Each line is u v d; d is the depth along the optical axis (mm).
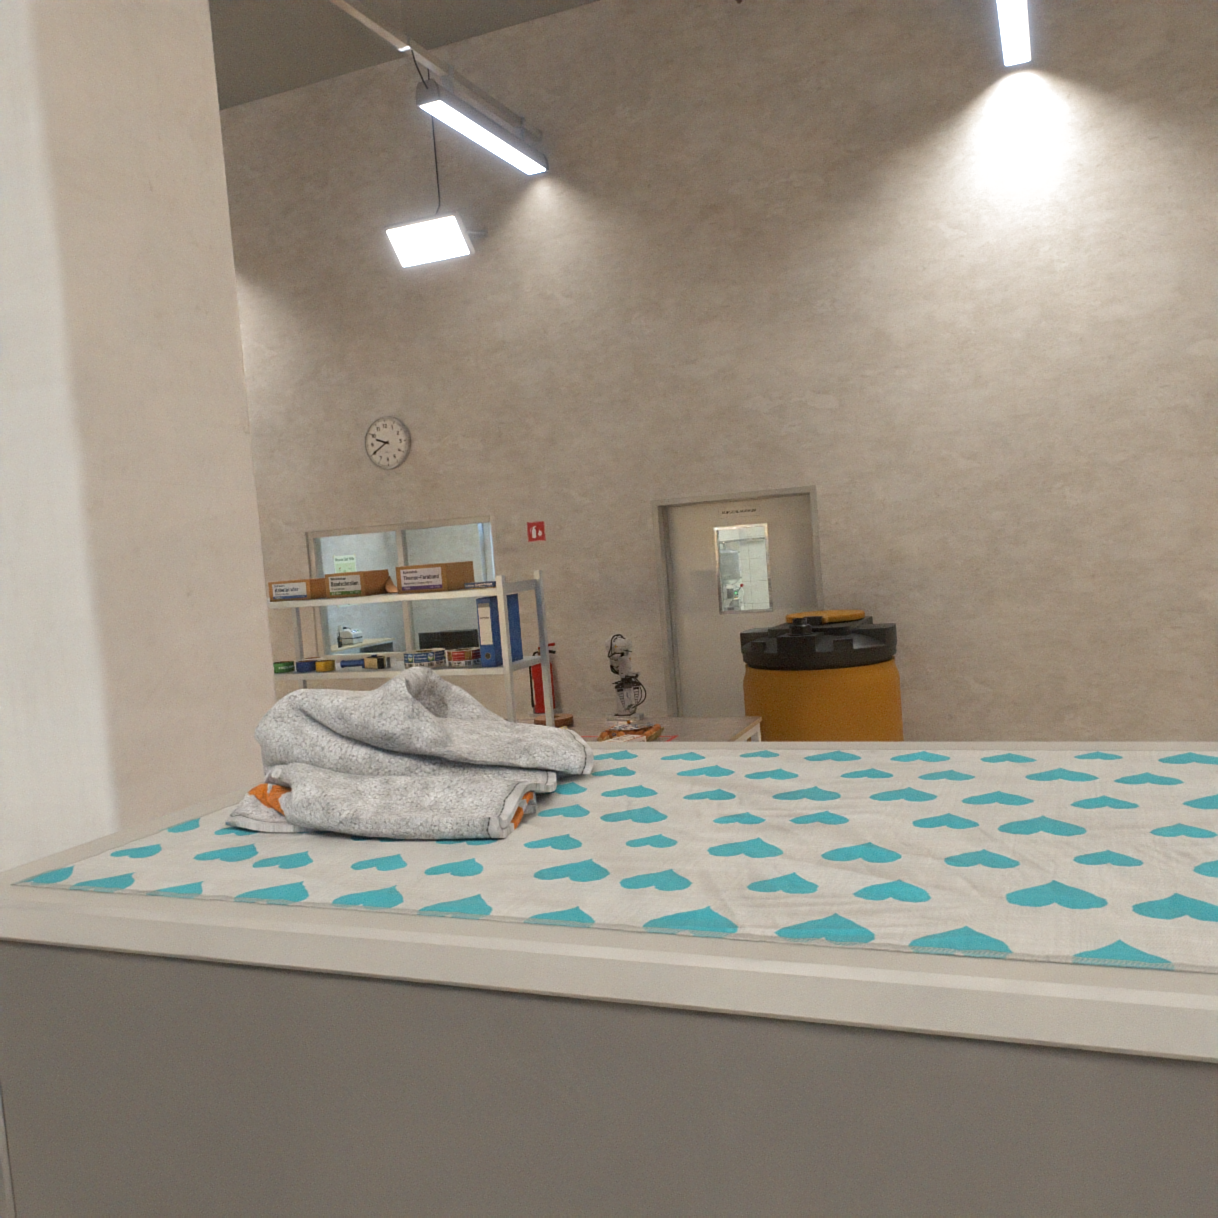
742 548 12224
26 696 1053
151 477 1086
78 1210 513
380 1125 440
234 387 1202
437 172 8371
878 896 417
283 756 626
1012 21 6132
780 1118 373
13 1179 529
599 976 388
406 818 544
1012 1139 344
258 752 1209
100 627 1021
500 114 7487
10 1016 520
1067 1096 336
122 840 603
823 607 7504
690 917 410
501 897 451
